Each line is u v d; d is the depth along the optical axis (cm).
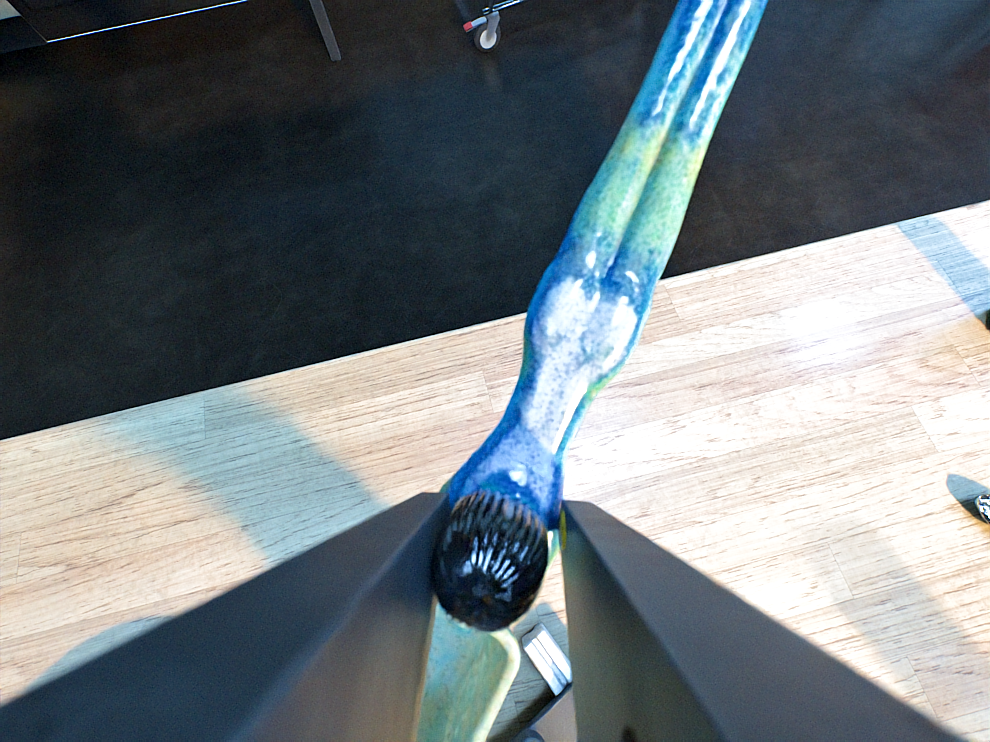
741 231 131.2
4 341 130.2
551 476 9.1
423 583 6.5
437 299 128.3
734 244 129.9
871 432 33.5
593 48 159.2
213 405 36.6
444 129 149.7
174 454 35.3
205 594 31.8
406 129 150.5
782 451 33.3
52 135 157.1
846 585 30.2
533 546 6.7
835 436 33.5
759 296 37.6
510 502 7.5
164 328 129.2
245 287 132.6
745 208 133.8
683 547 31.4
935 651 28.7
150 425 36.2
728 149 141.5
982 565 30.2
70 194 147.7
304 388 36.7
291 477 34.3
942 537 30.9
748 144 141.8
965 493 31.7
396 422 35.4
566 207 136.9
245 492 34.1
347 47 165.3
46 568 32.9
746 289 37.9
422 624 6.5
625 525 6.8
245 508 33.7
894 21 156.9
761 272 38.3
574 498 32.9
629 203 8.4
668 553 5.4
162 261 137.1
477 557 6.3
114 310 132.0
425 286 129.9
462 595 6.2
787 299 37.4
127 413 36.7
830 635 29.3
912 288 37.2
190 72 164.6
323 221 139.3
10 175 151.7
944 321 36.1
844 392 34.6
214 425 36.0
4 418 122.1
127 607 31.8
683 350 36.3
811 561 30.8
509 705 28.8
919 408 33.9
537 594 6.7
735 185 136.8
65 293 134.8
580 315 8.5
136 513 33.9
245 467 34.7
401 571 5.1
